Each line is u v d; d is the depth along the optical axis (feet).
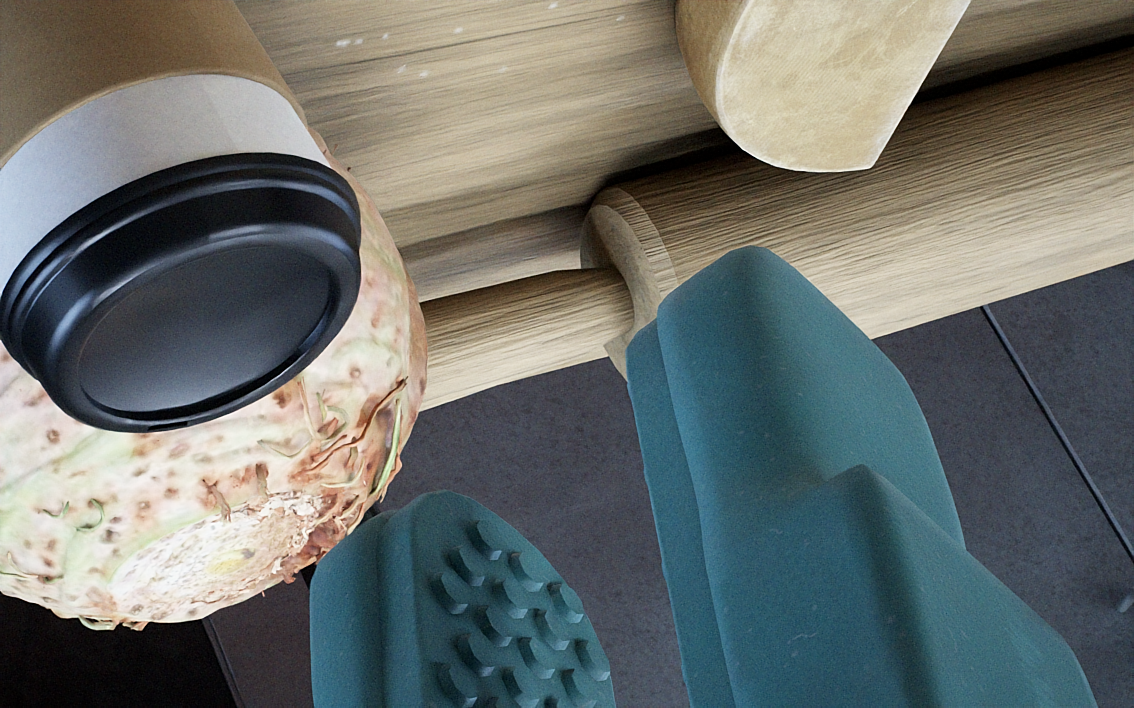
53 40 1.415
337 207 1.427
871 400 0.503
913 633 0.406
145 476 1.637
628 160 2.201
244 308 1.439
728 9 1.913
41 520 1.657
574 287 2.154
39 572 1.701
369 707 0.500
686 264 2.121
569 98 2.073
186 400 1.489
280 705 6.460
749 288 0.499
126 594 1.728
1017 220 2.236
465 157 2.083
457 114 2.022
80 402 1.429
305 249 1.403
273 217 1.377
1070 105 2.280
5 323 1.408
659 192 2.161
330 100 1.930
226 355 1.470
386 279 1.725
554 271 2.178
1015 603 0.457
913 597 0.414
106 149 1.374
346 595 0.528
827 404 0.480
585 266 2.262
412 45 1.914
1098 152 2.265
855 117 2.097
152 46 1.411
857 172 2.196
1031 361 8.169
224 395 1.503
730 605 0.437
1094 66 2.333
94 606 1.746
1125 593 7.652
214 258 1.384
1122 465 8.019
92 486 1.636
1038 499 7.869
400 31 1.891
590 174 2.194
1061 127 2.263
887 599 0.413
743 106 2.013
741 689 0.423
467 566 0.534
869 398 0.502
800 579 0.429
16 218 1.392
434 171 2.081
